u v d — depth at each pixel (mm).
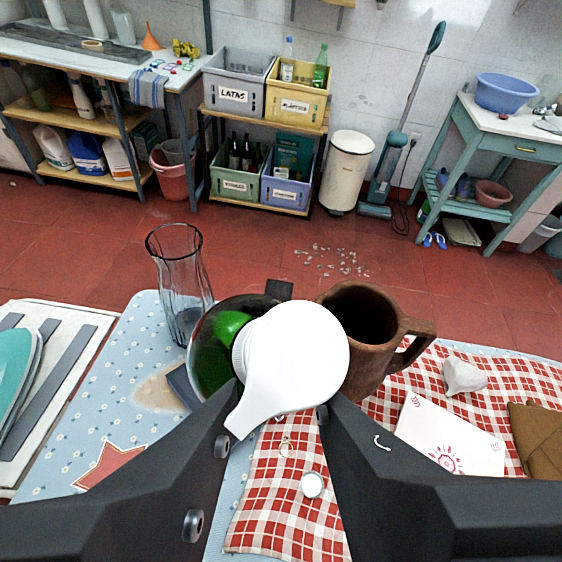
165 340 511
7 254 1622
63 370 465
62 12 1694
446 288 1907
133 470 67
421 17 1647
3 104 1738
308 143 2168
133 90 1475
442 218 2333
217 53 1702
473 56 1746
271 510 384
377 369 387
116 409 434
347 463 83
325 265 1890
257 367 88
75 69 1456
